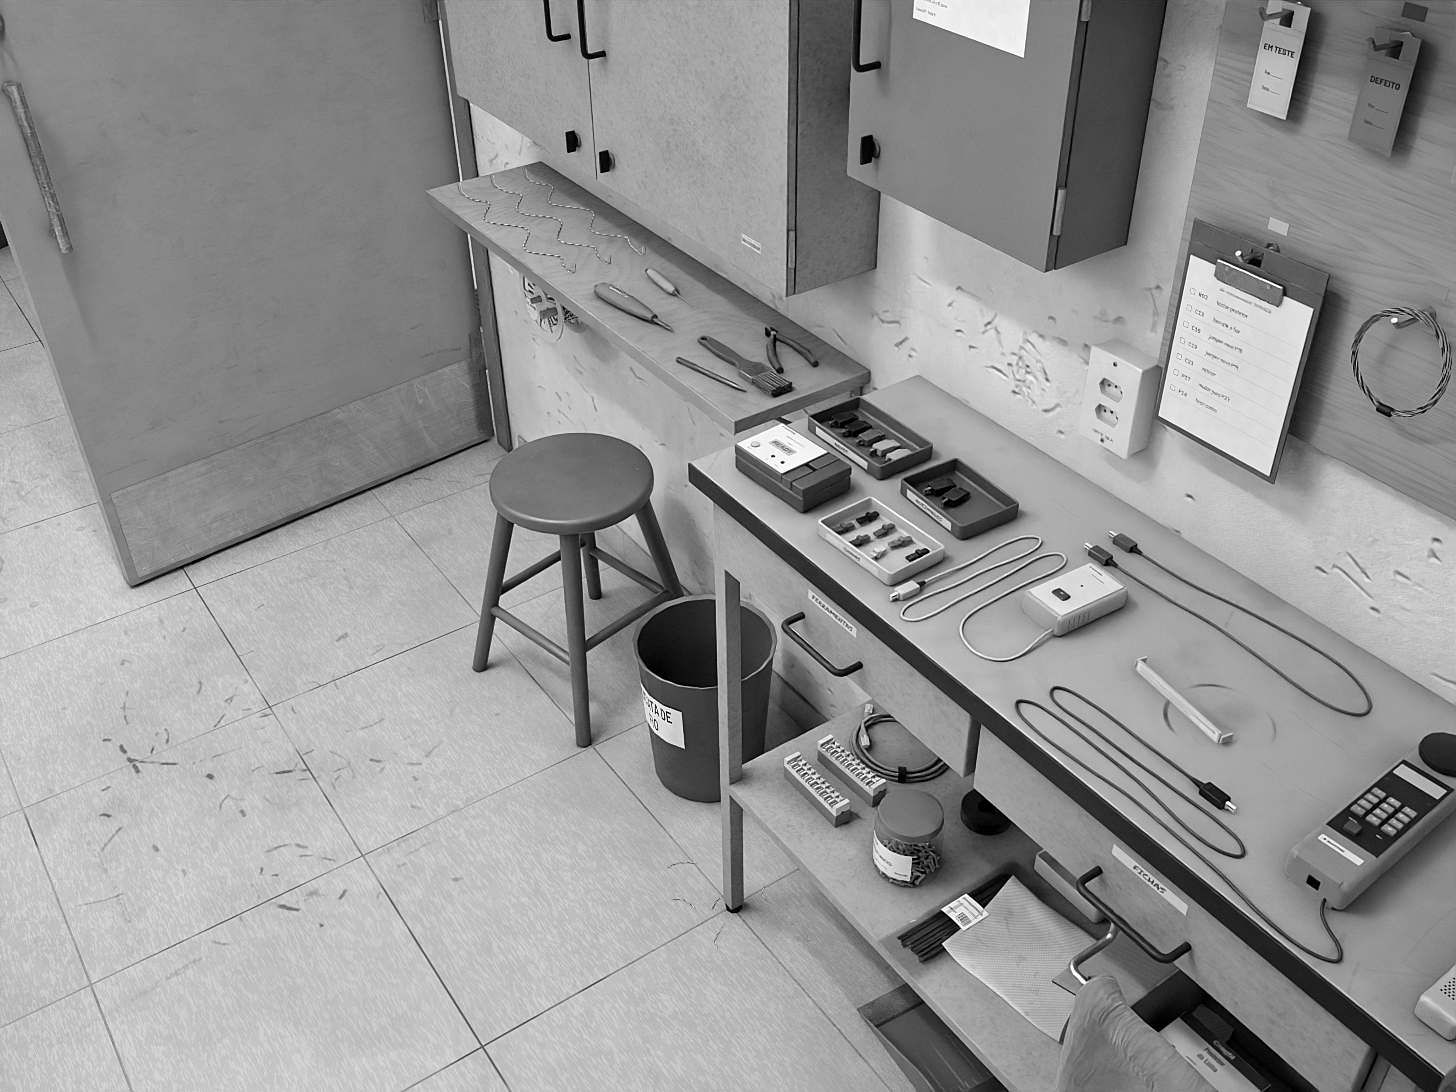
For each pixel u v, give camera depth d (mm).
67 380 2689
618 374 2762
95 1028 2130
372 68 2800
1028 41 1404
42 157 2423
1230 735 1369
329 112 2784
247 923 2283
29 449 3438
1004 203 1514
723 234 1955
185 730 2644
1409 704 1414
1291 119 1316
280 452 3066
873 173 1681
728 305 2215
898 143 1624
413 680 2747
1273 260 1357
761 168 1820
